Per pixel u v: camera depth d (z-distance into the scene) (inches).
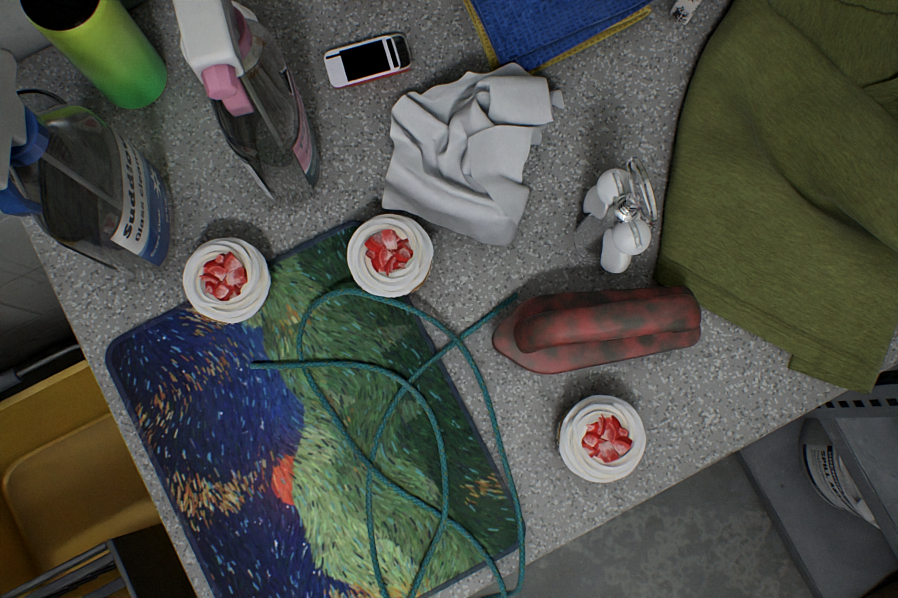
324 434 28.60
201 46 18.08
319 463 28.47
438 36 30.57
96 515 59.40
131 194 25.03
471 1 29.80
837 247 28.35
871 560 59.30
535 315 26.66
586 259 29.50
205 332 28.97
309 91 30.25
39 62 30.25
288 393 28.75
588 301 28.02
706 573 62.86
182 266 29.41
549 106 27.69
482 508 28.37
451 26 30.63
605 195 25.48
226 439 28.53
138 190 25.73
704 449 28.87
